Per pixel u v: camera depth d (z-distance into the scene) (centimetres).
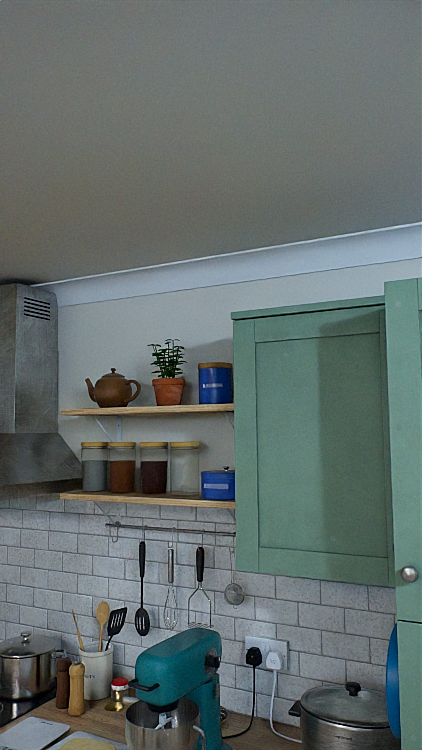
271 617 202.7
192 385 224.3
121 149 132.9
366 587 189.0
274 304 211.2
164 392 211.1
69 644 241.2
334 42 96.9
